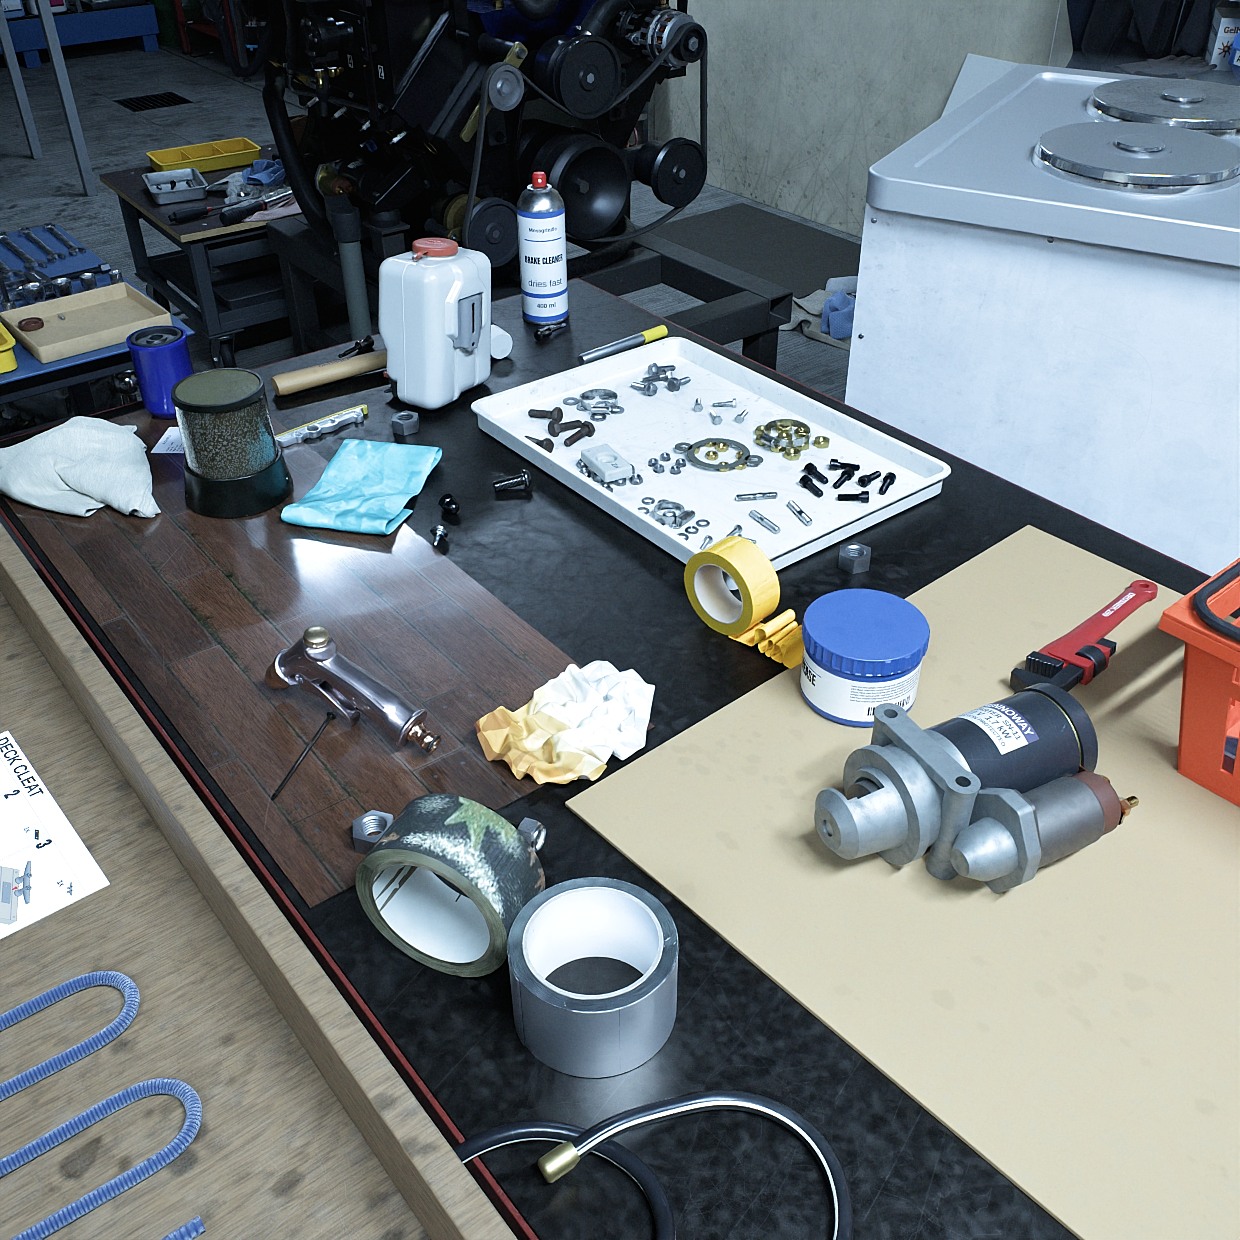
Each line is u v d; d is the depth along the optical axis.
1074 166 1.602
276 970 0.648
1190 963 0.830
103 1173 0.613
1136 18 3.057
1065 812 0.858
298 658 1.008
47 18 4.500
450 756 1.007
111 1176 0.611
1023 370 1.681
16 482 1.336
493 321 1.750
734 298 2.752
